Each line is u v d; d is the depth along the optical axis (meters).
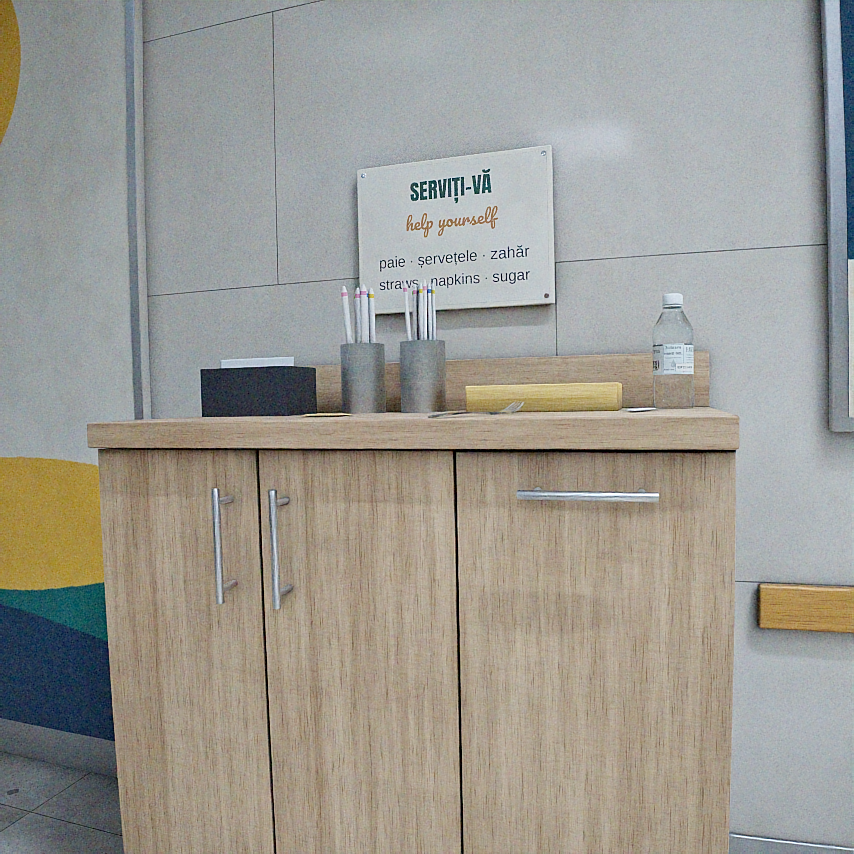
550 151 1.299
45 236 1.668
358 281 1.451
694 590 0.838
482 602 0.921
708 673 0.837
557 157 1.313
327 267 1.471
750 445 1.235
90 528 1.668
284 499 0.990
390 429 0.927
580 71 1.291
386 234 1.407
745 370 1.232
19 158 1.683
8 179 1.697
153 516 1.078
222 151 1.536
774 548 1.231
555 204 1.319
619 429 0.836
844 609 1.180
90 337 1.638
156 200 1.597
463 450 0.939
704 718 0.841
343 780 1.000
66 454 1.680
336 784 1.004
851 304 1.144
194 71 1.549
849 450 1.186
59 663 1.724
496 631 0.917
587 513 0.873
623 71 1.268
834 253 1.150
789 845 1.237
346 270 1.458
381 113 1.417
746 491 1.241
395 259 1.404
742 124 1.210
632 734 0.869
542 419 0.864
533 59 1.317
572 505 0.878
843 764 1.211
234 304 1.546
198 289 1.573
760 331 1.220
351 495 0.971
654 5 1.244
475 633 0.926
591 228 1.301
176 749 1.090
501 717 0.921
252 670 1.037
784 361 1.211
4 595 1.771
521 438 0.874
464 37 1.356
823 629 1.192
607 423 0.840
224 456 1.032
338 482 0.977
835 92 1.135
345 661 0.988
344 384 1.300
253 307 1.531
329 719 1.001
